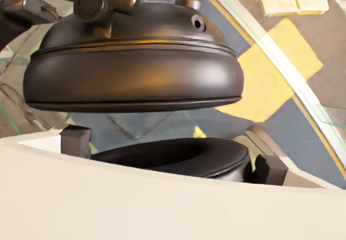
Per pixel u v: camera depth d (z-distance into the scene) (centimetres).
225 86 9.6
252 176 11.7
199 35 9.6
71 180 5.1
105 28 8.7
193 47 9.1
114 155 15.2
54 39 9.4
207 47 9.4
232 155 10.7
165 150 15.1
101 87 8.4
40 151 6.1
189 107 9.1
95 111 8.9
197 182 6.1
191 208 5.0
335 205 5.6
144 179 5.8
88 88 8.4
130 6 7.3
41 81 8.8
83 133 10.2
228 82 9.7
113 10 7.6
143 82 8.4
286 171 10.0
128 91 8.4
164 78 8.4
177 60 8.6
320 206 5.6
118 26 9.0
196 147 13.9
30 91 9.3
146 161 15.3
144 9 9.3
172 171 9.5
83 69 8.4
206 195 5.6
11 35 13.2
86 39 9.0
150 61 8.4
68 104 8.6
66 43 8.7
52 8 13.9
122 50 8.5
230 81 9.8
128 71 8.3
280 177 10.1
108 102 8.7
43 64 8.9
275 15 17.0
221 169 9.6
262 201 5.6
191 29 9.4
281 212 5.2
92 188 5.1
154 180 5.8
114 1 7.3
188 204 5.1
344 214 5.2
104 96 8.5
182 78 8.6
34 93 9.1
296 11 16.3
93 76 8.4
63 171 5.4
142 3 9.9
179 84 8.6
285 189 6.4
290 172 9.8
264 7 16.3
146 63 8.4
